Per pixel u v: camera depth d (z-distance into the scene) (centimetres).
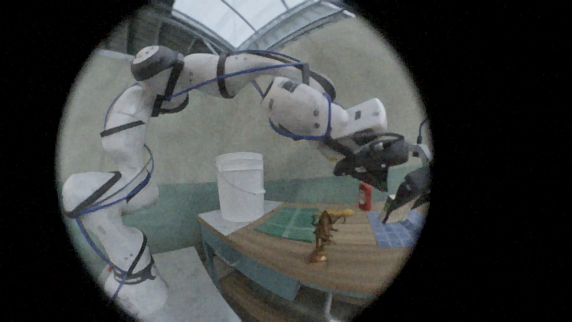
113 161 47.3
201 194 108.3
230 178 48.6
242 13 78.3
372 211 24.5
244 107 116.7
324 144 12.6
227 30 115.4
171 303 9.7
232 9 66.4
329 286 8.6
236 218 46.4
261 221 45.7
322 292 26.7
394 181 23.0
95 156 34.4
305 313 14.6
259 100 100.0
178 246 76.0
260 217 50.9
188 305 10.8
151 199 21.0
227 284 46.6
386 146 6.5
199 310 10.1
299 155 70.5
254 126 103.8
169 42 121.1
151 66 10.4
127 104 12.7
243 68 16.4
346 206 40.2
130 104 13.2
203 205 107.7
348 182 45.1
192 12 61.6
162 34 94.5
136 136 16.1
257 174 51.6
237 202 46.9
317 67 53.9
